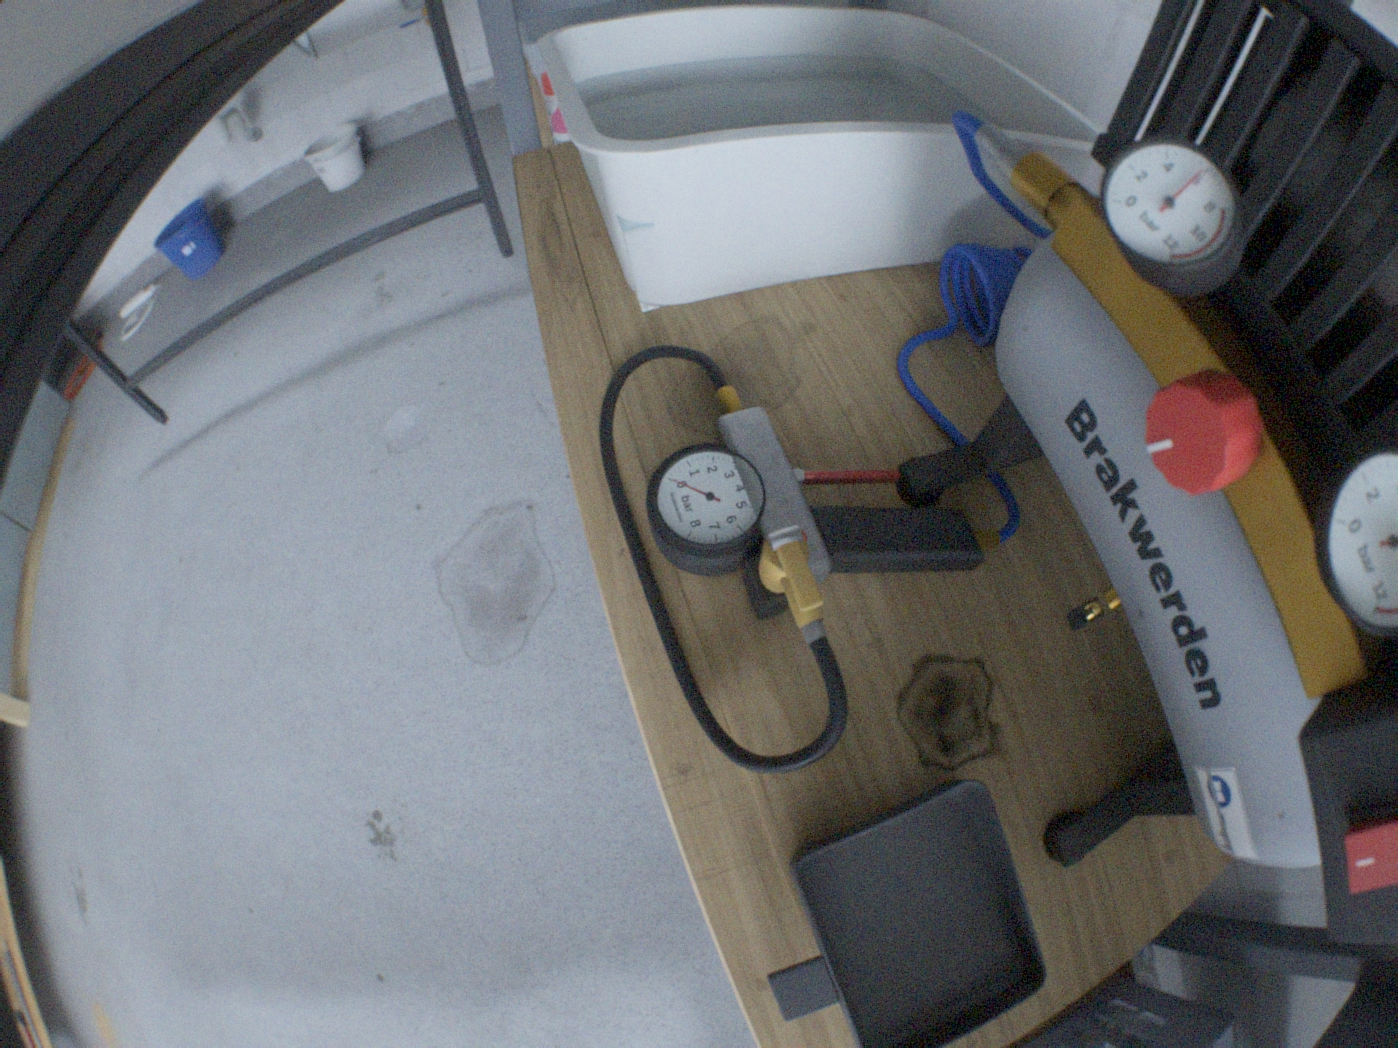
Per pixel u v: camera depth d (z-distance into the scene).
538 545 0.925
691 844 0.261
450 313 1.148
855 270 0.416
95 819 0.610
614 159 0.269
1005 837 0.235
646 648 0.300
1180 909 0.228
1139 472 0.180
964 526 0.299
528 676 0.839
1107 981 0.460
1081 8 0.284
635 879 0.724
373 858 0.703
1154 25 0.087
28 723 0.644
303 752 0.761
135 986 0.453
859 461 0.348
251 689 0.796
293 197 1.493
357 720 0.793
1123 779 0.268
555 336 0.387
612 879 0.722
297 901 0.651
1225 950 0.311
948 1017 0.214
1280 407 0.105
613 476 0.331
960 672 0.297
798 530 0.247
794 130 0.263
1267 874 0.338
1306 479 0.095
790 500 0.301
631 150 0.250
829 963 0.213
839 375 0.375
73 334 0.621
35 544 0.842
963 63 0.419
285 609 0.862
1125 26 0.256
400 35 1.199
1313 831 0.104
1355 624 0.078
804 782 0.274
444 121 1.630
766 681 0.295
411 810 0.743
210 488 0.966
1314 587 0.091
